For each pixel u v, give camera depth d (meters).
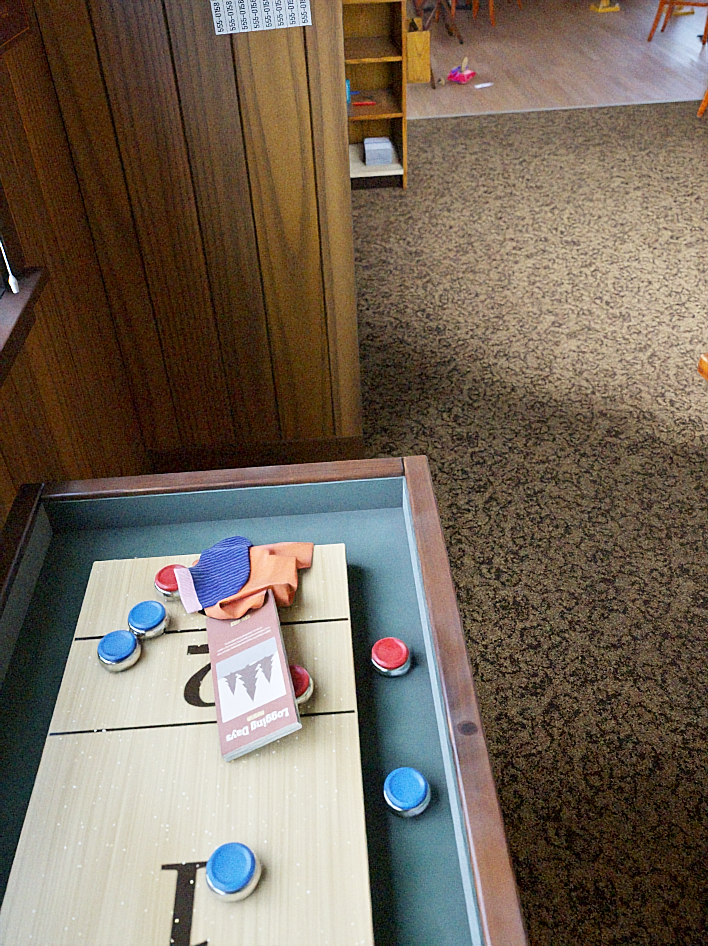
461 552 2.317
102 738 1.021
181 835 0.918
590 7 8.185
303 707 1.042
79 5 1.817
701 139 4.972
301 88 1.945
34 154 1.749
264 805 0.941
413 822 0.964
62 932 0.843
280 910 0.850
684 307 3.358
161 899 0.864
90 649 1.132
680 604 2.129
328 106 1.973
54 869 0.895
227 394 2.457
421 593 1.165
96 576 1.242
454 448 2.694
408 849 0.939
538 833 1.675
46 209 1.800
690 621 2.084
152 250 2.168
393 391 2.977
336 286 2.259
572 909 1.557
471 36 7.512
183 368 2.390
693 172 4.547
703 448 2.631
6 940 0.840
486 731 1.865
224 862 0.867
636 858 1.626
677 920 1.533
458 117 5.567
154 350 2.350
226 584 1.204
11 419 1.522
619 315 3.333
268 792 0.953
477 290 3.565
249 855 0.869
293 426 2.536
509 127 5.340
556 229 4.032
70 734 1.027
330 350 2.380
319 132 2.008
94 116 1.959
